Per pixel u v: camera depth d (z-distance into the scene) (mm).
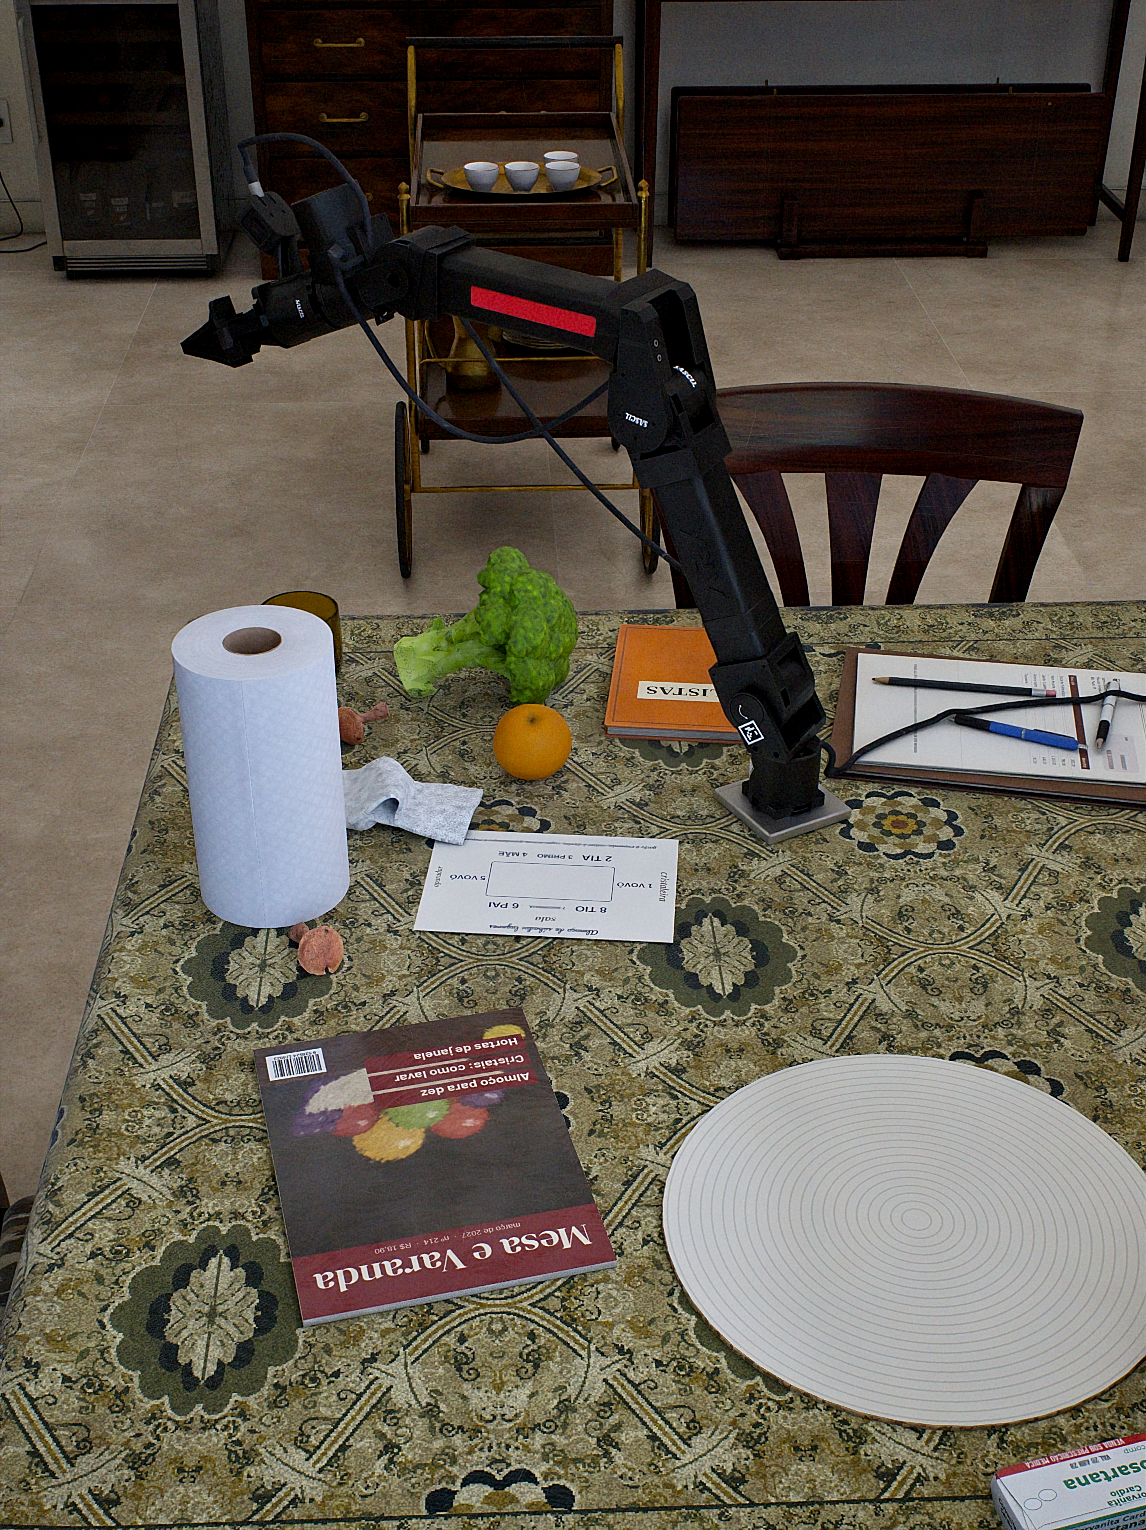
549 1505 1113
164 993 1506
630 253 5623
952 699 1864
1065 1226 1294
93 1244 1280
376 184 5297
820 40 5607
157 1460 1139
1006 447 2203
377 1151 1351
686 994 1509
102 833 3067
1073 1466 1110
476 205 3464
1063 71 5682
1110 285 5379
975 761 1768
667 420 1560
